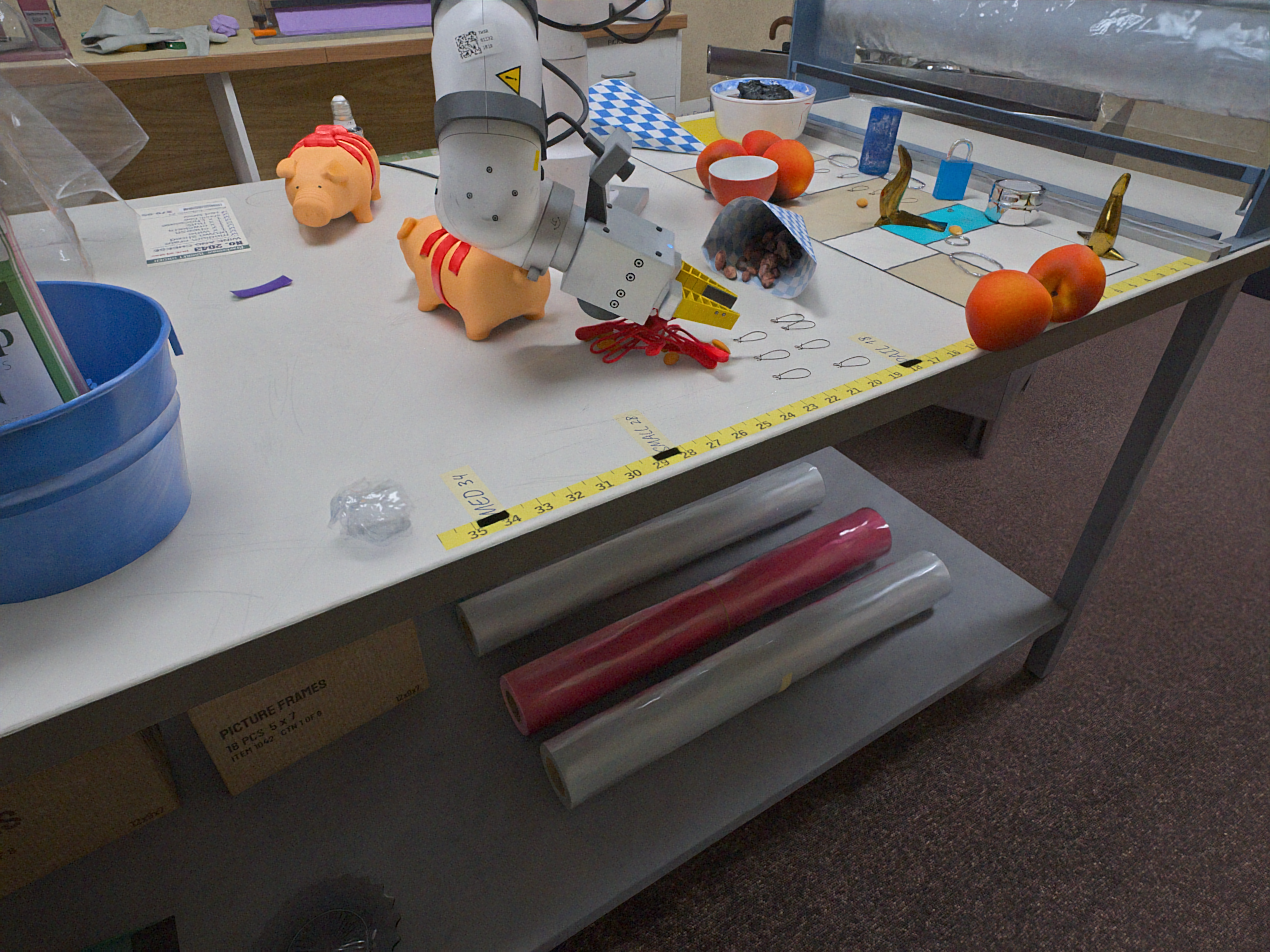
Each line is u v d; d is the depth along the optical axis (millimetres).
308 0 2079
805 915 1224
